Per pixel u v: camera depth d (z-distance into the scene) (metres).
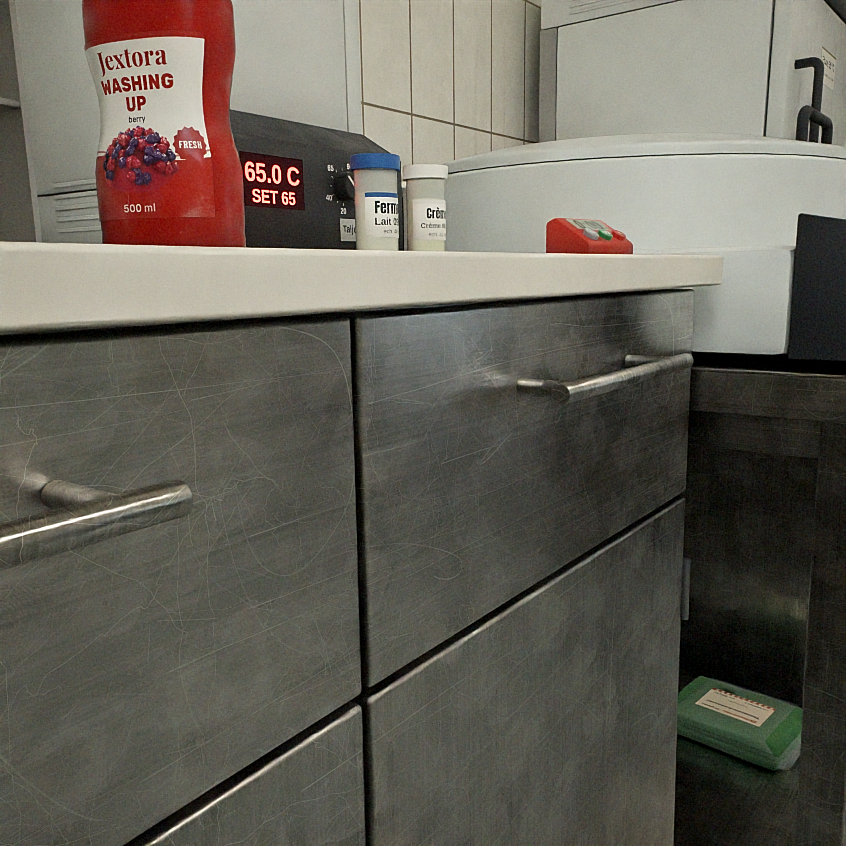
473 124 1.474
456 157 1.442
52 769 0.275
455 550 0.458
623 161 0.826
